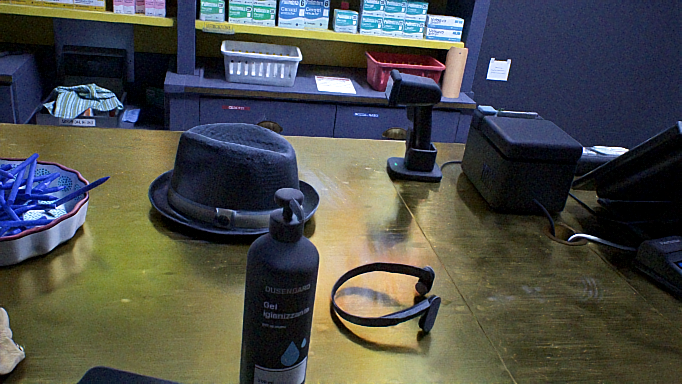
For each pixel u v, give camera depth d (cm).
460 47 249.3
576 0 282.3
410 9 240.2
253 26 229.3
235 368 65.1
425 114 114.1
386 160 124.7
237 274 81.1
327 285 81.4
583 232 105.5
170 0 245.4
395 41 242.7
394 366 68.5
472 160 118.1
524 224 105.5
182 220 91.5
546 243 100.1
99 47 247.7
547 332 77.8
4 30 238.2
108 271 78.2
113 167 106.1
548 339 76.5
